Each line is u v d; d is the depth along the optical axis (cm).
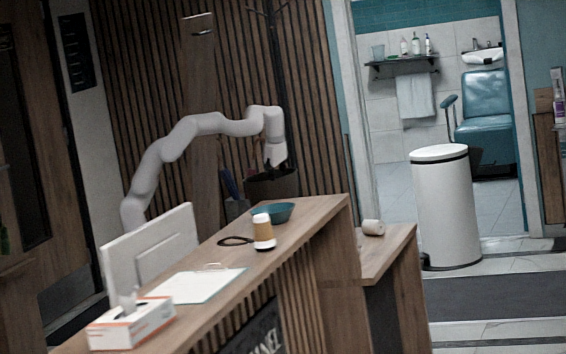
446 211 664.4
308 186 749.5
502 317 570.7
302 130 741.4
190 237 370.6
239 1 735.9
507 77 709.7
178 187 778.0
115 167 784.3
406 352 491.6
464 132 891.1
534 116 693.9
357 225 744.5
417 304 485.2
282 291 378.3
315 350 406.9
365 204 738.7
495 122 895.8
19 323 530.9
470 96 944.4
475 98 942.4
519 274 638.4
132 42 764.8
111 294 327.4
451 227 666.0
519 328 552.0
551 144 694.4
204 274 323.2
